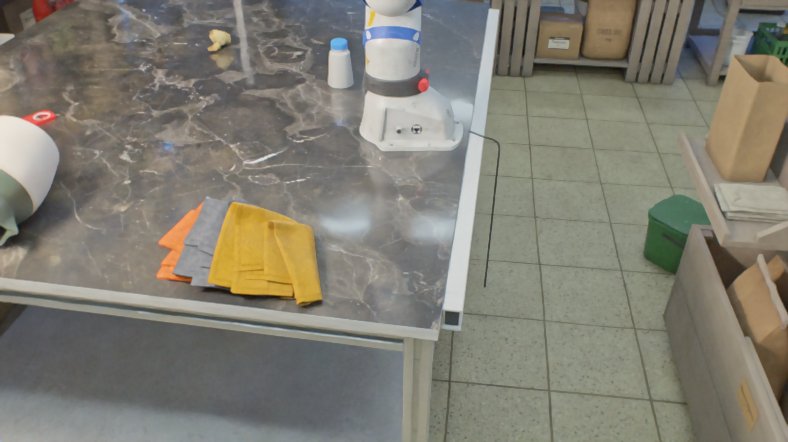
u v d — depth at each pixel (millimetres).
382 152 1413
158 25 1998
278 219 1138
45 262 1117
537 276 2495
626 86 3823
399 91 1376
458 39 1926
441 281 1086
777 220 1520
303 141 1448
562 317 2323
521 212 2824
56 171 1344
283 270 1064
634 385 2085
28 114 1539
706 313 1836
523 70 3894
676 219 2446
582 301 2389
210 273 1040
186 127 1495
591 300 2393
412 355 1052
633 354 2188
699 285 1904
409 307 1037
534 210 2836
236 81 1689
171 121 1517
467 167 1373
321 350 1879
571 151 3233
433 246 1159
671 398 2046
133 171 1346
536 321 2307
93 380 1787
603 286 2453
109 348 1879
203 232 1118
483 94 1646
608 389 2072
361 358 1856
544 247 2635
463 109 1574
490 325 2290
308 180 1324
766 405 1467
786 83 1515
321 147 1428
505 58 3865
